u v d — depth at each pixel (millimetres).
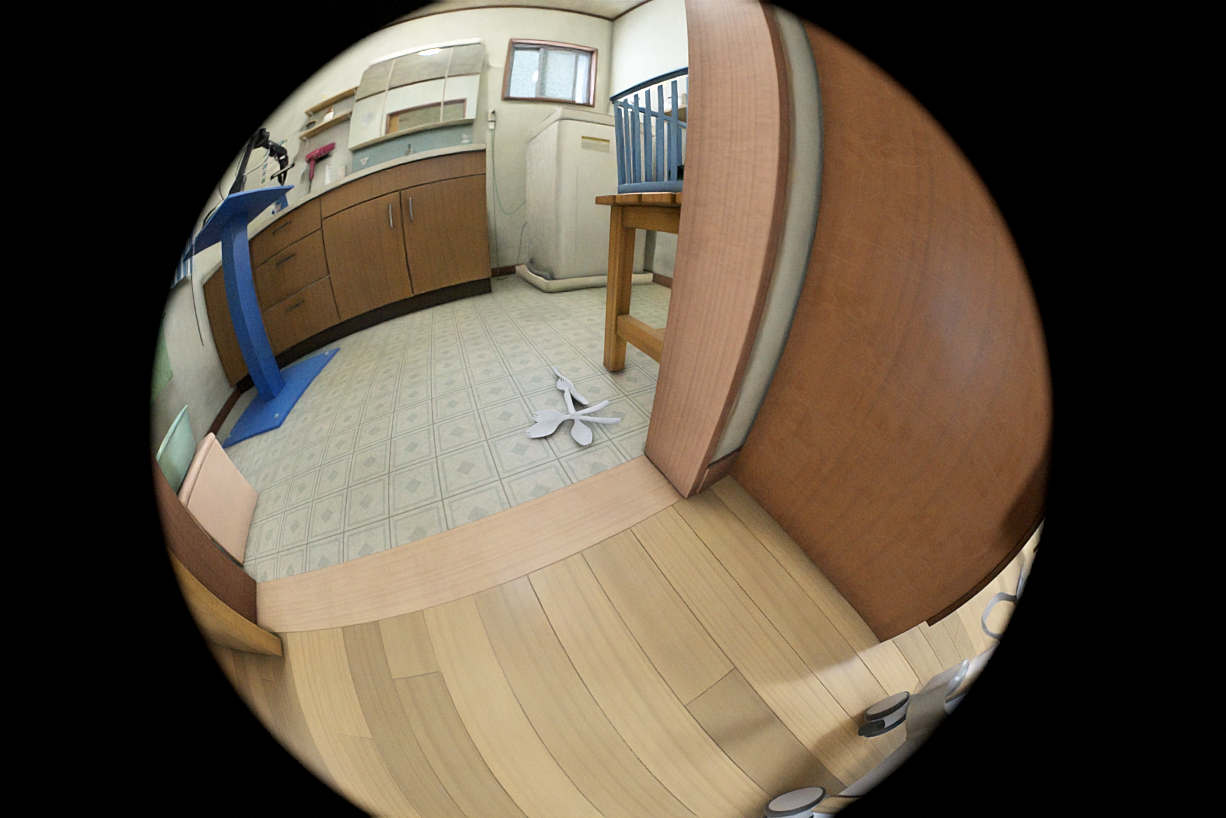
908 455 170
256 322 400
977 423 82
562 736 161
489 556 324
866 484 225
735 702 182
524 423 525
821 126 106
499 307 1075
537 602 285
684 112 656
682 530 367
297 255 539
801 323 259
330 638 172
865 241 148
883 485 203
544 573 314
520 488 412
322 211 507
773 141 116
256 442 401
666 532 365
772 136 113
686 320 300
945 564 108
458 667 207
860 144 81
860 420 222
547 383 632
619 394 609
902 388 167
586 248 1213
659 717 180
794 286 241
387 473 407
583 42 564
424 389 606
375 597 245
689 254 258
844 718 108
